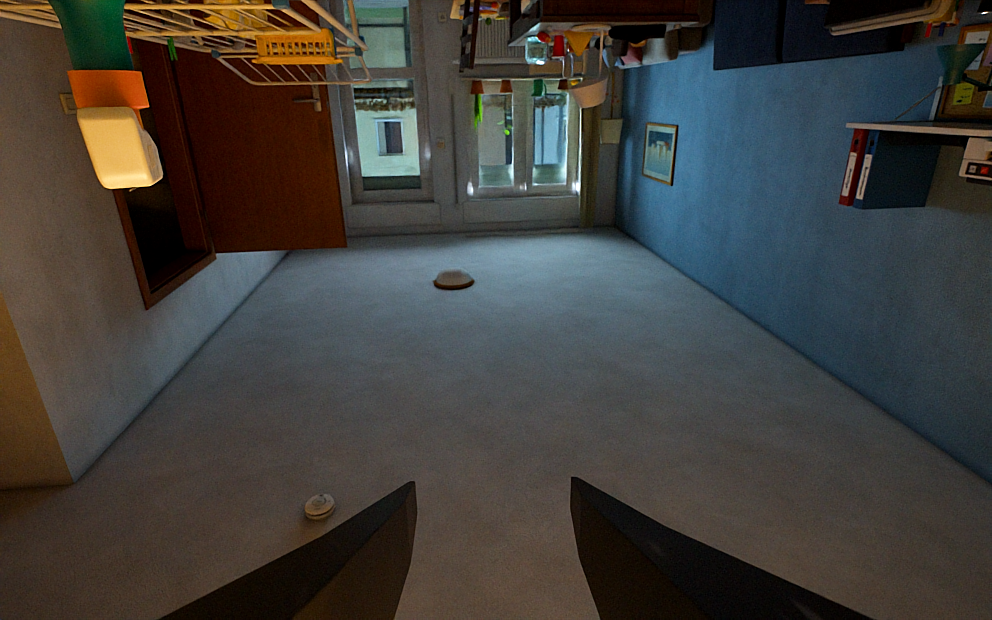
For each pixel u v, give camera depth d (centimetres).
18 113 200.6
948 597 161.8
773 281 337.2
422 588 168.3
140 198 412.8
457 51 549.1
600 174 611.0
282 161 342.7
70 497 210.5
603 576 11.5
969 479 210.6
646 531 10.3
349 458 230.4
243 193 347.0
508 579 170.9
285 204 352.4
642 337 340.5
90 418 230.6
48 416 206.5
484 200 607.1
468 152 596.0
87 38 27.1
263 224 355.4
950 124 200.4
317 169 346.7
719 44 359.8
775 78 323.8
